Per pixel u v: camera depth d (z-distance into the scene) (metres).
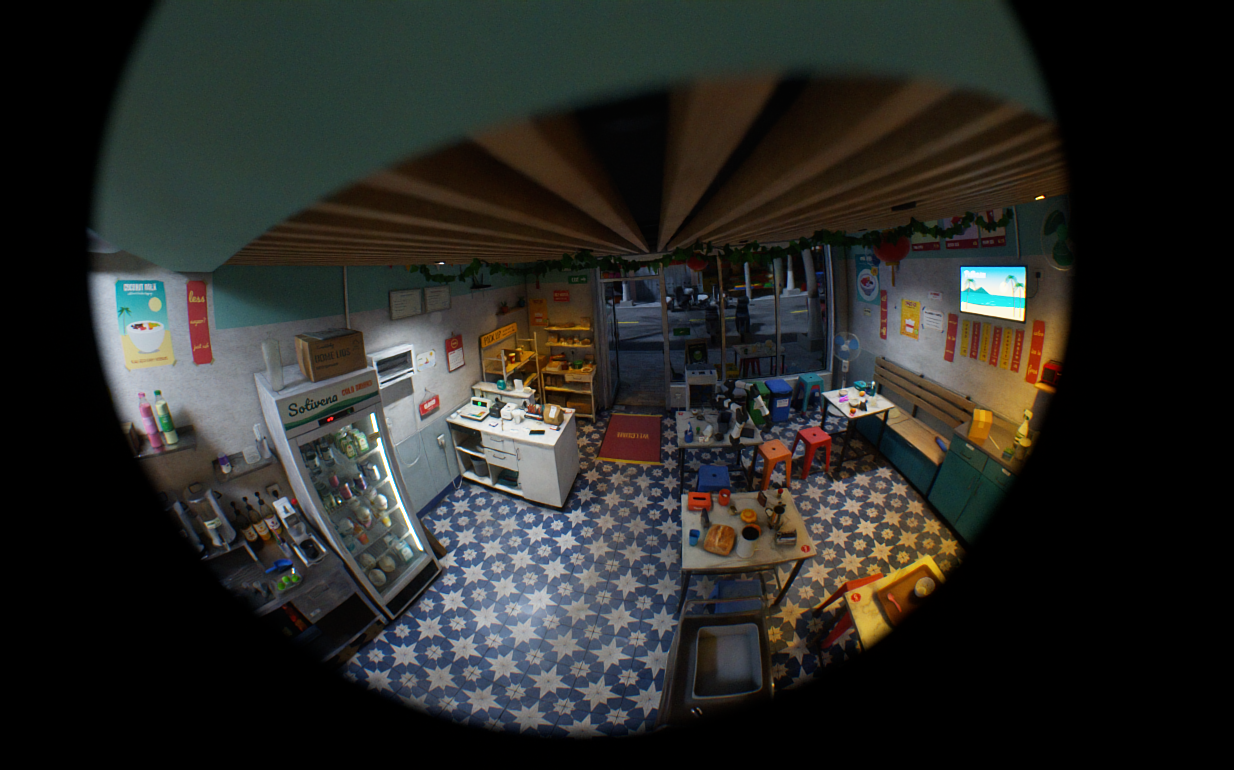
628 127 0.305
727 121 0.155
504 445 2.094
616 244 1.435
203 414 0.455
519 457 2.042
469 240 0.701
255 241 0.362
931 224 1.396
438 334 2.459
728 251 1.035
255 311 0.947
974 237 0.887
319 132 0.065
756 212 0.702
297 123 0.056
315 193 0.116
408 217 0.363
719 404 1.988
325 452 0.886
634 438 3.026
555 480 1.925
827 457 1.658
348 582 0.503
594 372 3.799
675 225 0.704
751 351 3.801
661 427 3.200
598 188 0.344
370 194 0.298
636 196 1.817
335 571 0.485
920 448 0.941
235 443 0.576
